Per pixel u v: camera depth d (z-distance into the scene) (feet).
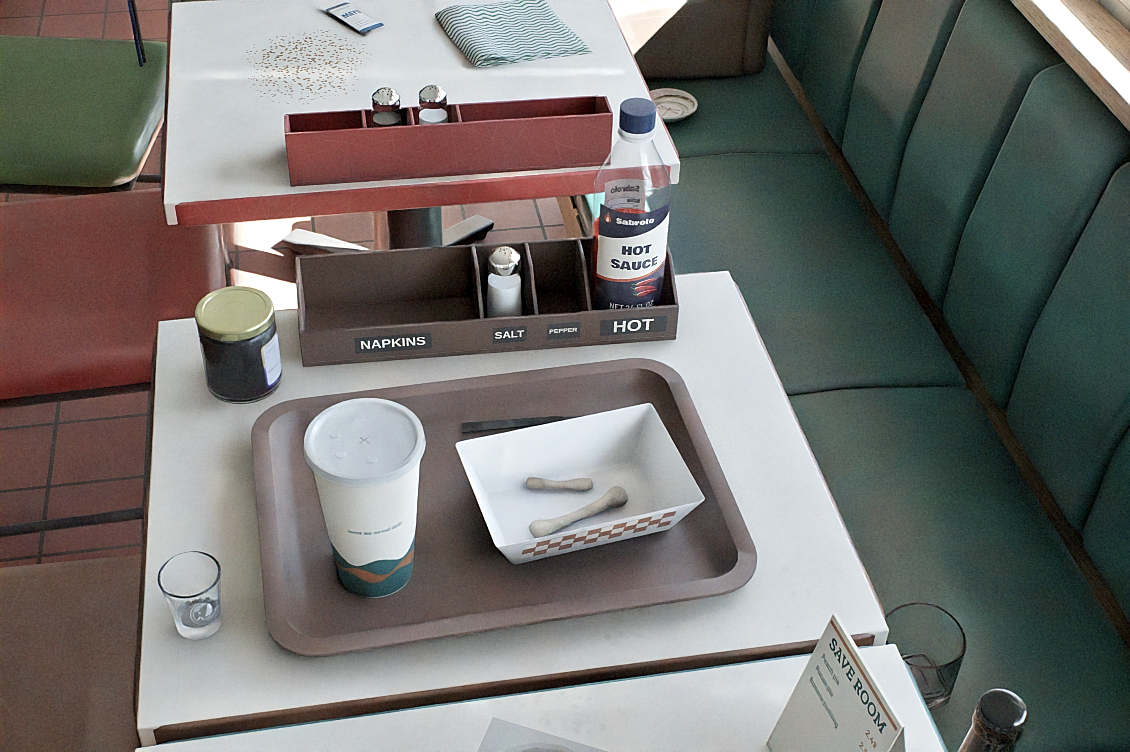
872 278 6.726
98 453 7.844
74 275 6.402
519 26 6.457
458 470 4.303
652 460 4.263
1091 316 5.204
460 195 5.546
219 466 4.302
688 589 3.888
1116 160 5.161
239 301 4.446
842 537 4.148
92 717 4.631
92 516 6.561
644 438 4.315
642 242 4.565
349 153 5.398
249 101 5.923
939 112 6.291
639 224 4.517
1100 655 5.074
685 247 6.836
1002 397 5.865
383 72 6.136
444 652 3.795
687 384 4.642
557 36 6.395
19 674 4.751
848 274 6.726
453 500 4.208
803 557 4.085
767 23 7.852
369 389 4.583
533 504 4.199
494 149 5.491
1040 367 5.504
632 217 4.498
